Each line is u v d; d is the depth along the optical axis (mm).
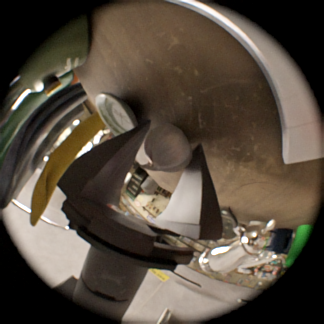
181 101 57
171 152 64
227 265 59
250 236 61
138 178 2877
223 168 84
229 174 83
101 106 99
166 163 68
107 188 52
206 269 102
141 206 3930
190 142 88
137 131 60
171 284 629
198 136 75
